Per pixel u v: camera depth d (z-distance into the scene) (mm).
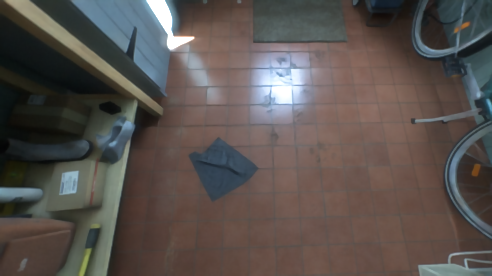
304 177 970
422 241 901
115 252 863
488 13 1002
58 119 711
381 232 906
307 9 1268
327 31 1221
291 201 937
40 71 833
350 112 1075
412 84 1136
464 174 991
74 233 695
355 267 864
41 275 566
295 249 879
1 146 651
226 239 885
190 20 1232
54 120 710
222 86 1105
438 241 901
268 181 961
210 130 1029
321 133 1037
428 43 1219
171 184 948
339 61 1168
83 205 654
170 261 856
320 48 1192
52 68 816
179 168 970
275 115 1061
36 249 548
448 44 1220
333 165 990
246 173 969
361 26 1246
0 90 728
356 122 1059
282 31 1214
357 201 943
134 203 920
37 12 480
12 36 651
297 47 1190
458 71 779
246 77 1124
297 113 1067
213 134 1023
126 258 856
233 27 1223
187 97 1081
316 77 1133
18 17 457
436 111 1087
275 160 991
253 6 1266
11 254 495
